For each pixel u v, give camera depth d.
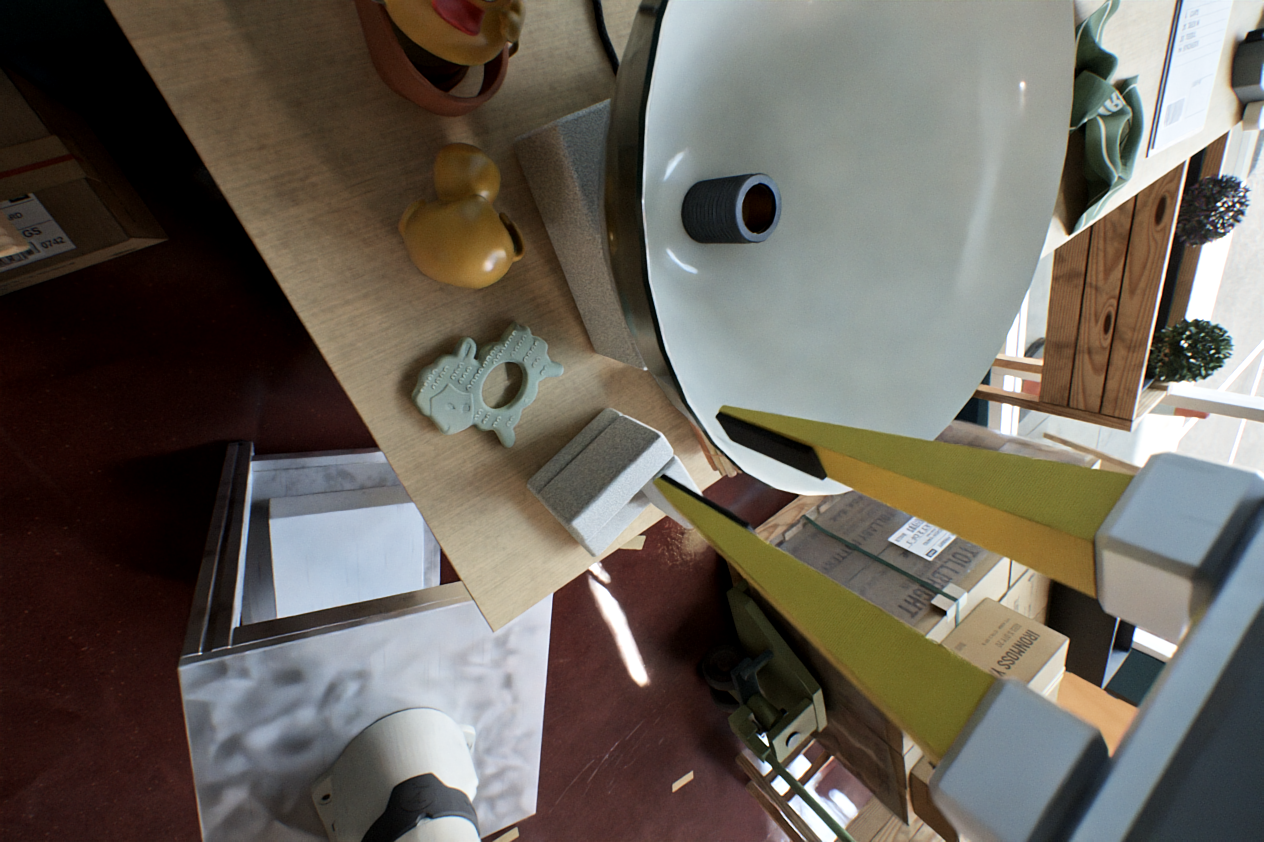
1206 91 0.935
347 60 0.311
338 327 0.348
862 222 0.391
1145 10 0.761
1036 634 1.545
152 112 0.903
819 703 1.895
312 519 0.984
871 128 0.363
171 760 1.211
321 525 0.996
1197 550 0.068
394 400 0.379
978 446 2.136
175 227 0.959
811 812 3.108
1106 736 2.978
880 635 0.084
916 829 2.073
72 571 1.022
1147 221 1.466
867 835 2.102
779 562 0.103
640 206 0.184
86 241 0.682
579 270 0.388
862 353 0.384
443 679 0.668
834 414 0.360
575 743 1.893
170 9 0.269
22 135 0.630
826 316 0.399
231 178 0.299
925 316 0.375
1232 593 0.067
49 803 1.111
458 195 0.320
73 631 1.049
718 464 0.506
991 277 0.354
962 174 0.354
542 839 1.947
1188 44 0.848
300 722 0.587
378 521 1.049
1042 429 3.270
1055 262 1.688
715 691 2.139
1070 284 1.684
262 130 0.300
